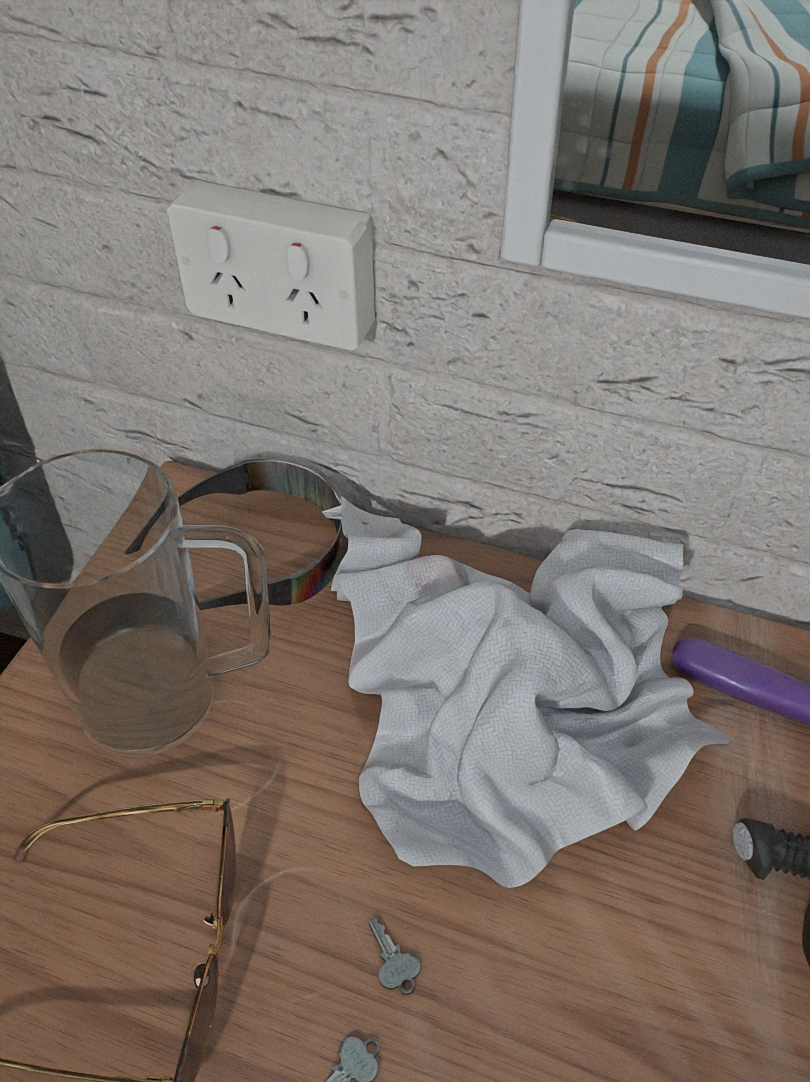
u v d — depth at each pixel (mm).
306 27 506
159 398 750
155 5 527
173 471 767
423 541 718
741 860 559
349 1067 486
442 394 648
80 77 574
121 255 660
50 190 643
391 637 602
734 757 602
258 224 560
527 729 528
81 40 556
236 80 543
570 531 662
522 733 530
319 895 545
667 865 557
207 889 548
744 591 682
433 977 517
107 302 700
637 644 610
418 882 550
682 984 515
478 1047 495
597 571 594
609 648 591
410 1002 509
